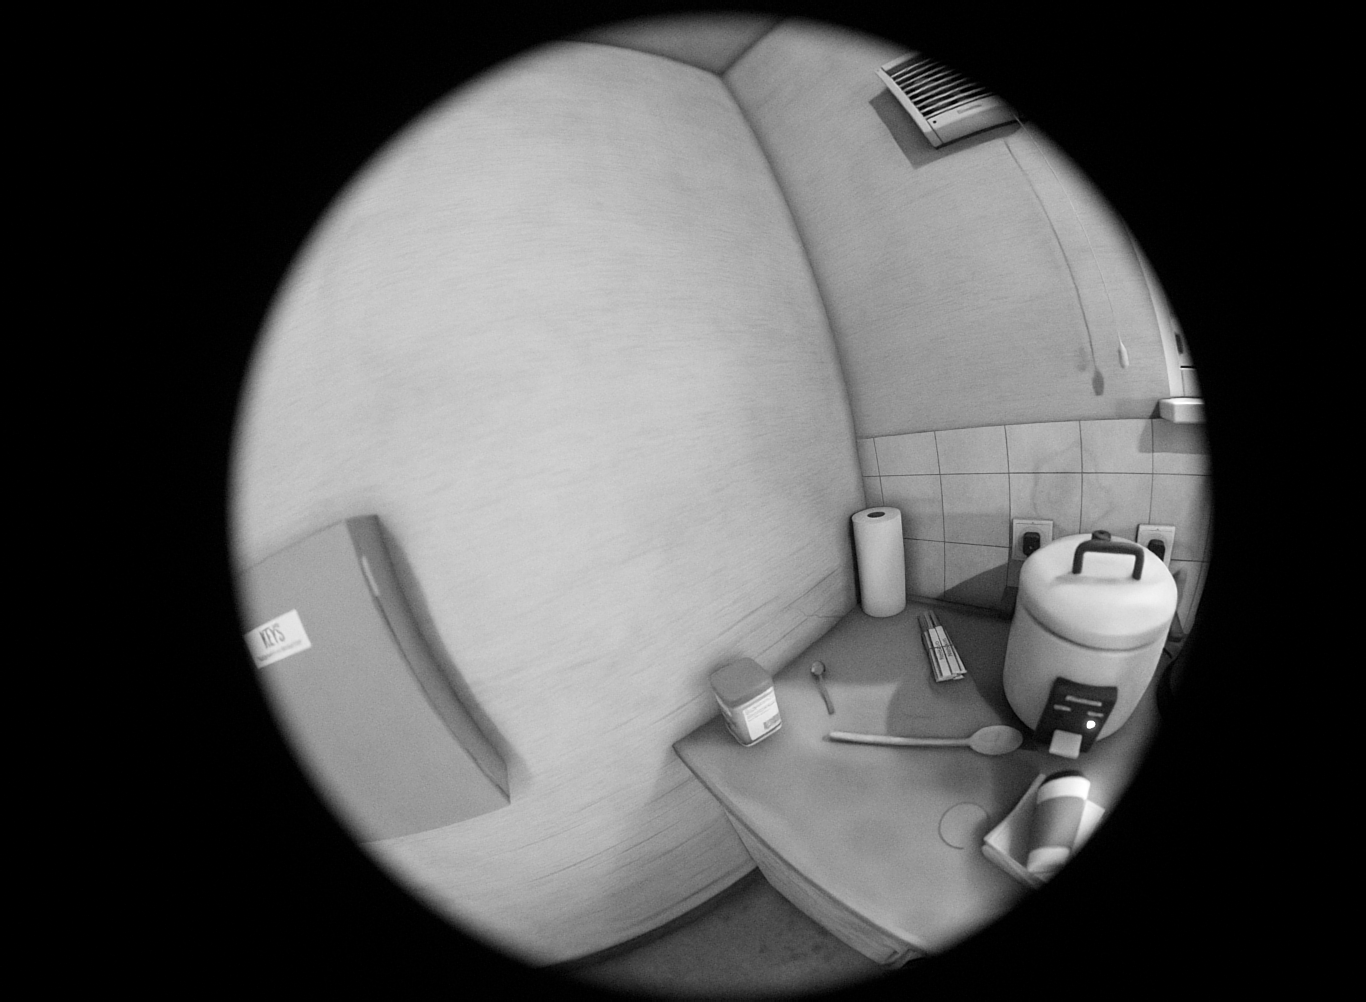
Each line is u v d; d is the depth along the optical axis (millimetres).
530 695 360
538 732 362
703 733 496
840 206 523
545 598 379
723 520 531
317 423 191
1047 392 367
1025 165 189
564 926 305
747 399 552
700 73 436
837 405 699
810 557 655
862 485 760
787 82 385
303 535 184
